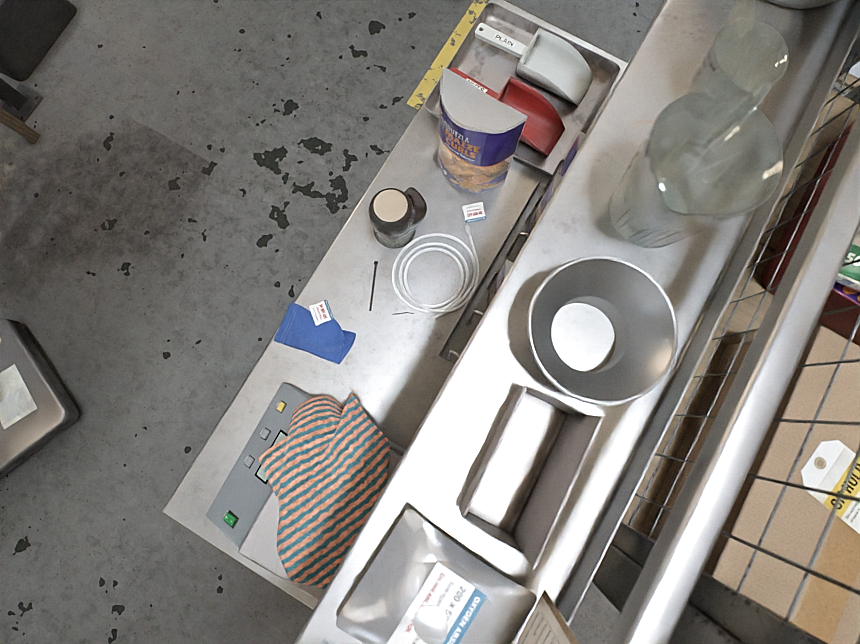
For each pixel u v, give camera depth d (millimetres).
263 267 1936
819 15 622
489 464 486
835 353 601
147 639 1716
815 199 779
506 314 558
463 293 1047
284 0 2131
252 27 2109
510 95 1106
